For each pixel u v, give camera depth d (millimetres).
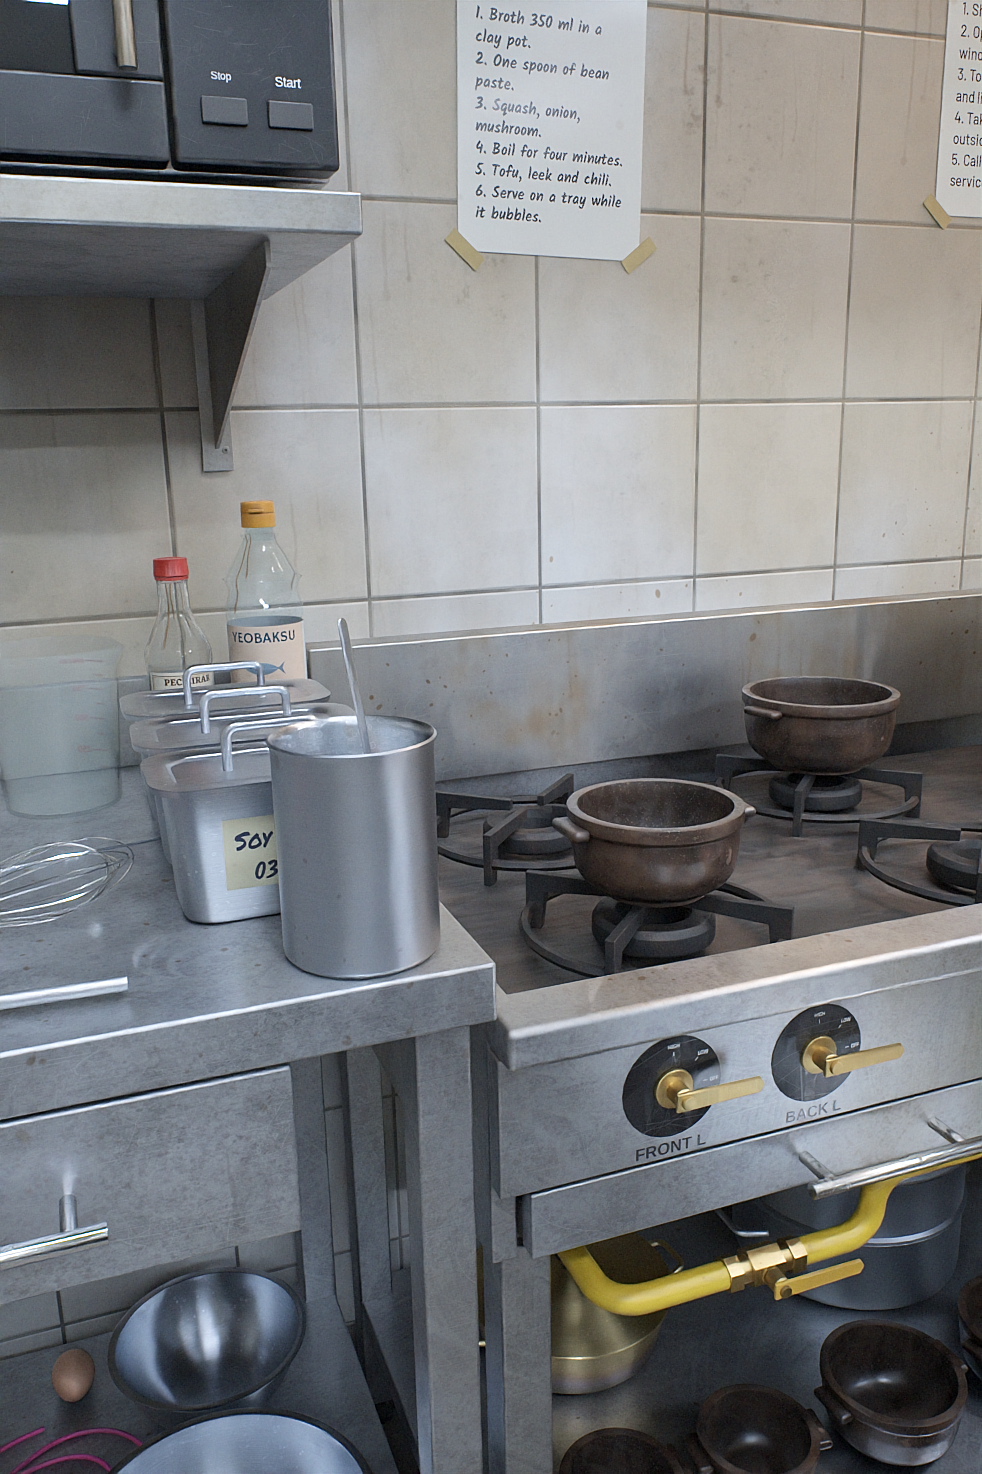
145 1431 1177
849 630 1422
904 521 1474
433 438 1239
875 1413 1113
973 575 1532
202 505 1172
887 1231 1300
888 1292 1321
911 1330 1215
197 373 1136
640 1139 814
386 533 1244
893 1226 1299
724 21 1246
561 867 1074
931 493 1479
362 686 1222
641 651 1328
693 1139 831
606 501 1325
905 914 999
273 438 1181
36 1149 646
